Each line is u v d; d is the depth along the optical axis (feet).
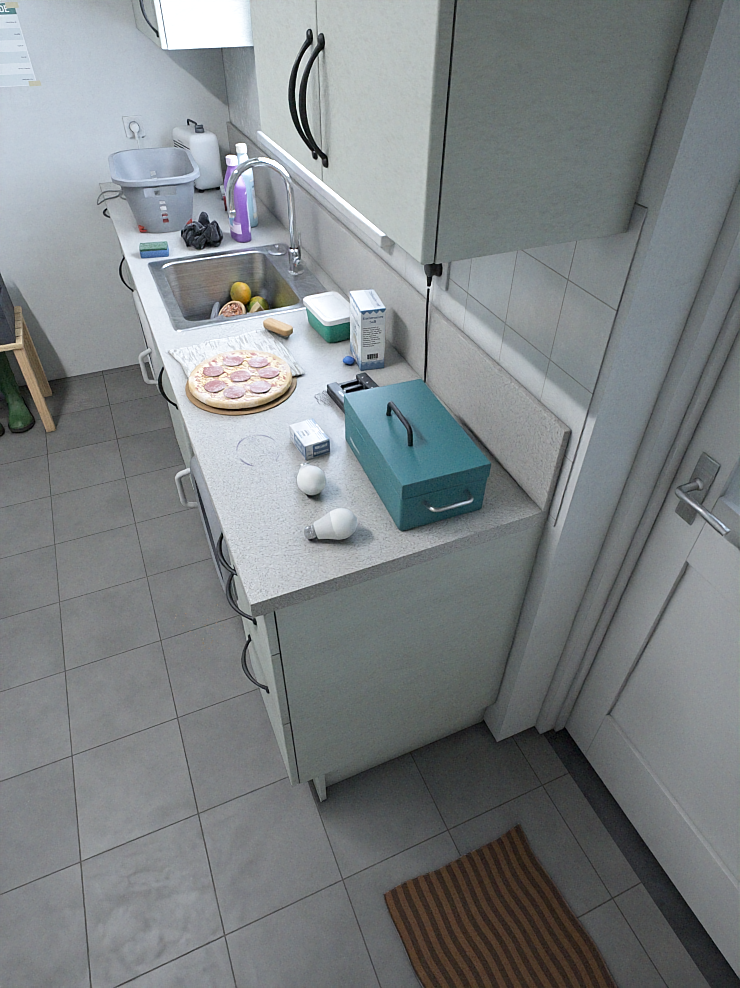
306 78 3.034
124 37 8.330
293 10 3.211
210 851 5.348
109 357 10.934
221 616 7.157
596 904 5.093
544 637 5.058
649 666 4.820
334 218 6.371
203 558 7.805
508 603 4.761
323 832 5.471
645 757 5.168
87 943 4.857
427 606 4.332
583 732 5.886
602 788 5.779
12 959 4.777
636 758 5.211
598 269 3.208
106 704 6.338
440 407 4.356
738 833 4.393
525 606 4.871
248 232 7.536
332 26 2.840
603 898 5.125
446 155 2.391
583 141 2.584
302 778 5.222
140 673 6.603
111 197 8.699
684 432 3.742
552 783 5.808
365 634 4.242
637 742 5.217
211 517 5.486
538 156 2.546
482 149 2.433
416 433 4.130
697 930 4.969
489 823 5.542
